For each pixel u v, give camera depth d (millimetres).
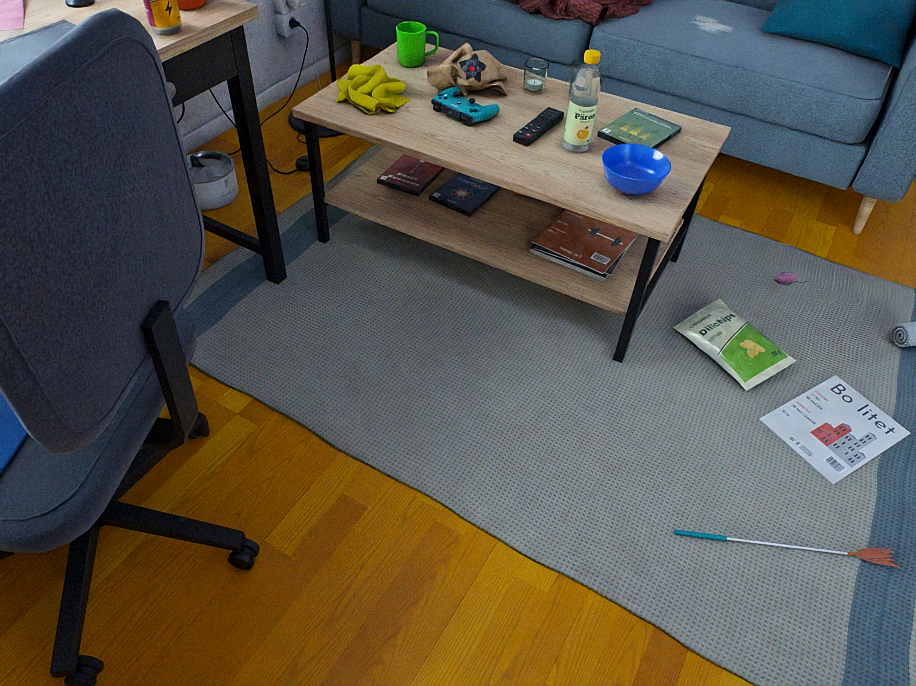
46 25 1317
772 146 2114
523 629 1292
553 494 1491
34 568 1338
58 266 710
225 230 1910
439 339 1799
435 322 1842
